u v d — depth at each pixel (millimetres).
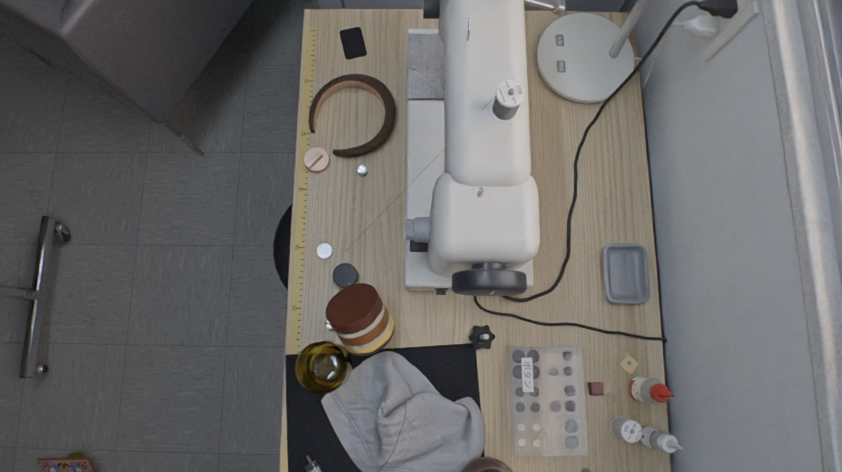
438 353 853
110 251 1660
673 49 897
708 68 788
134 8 1124
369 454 803
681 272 869
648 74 899
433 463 815
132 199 1694
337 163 916
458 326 862
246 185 1703
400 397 803
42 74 1782
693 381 826
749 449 680
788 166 597
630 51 934
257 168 1714
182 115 1751
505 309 867
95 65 1117
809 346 577
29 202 1692
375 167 915
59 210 1687
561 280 876
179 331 1612
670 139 909
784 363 618
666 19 922
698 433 807
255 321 1618
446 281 795
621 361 850
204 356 1597
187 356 1597
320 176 912
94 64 1114
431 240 678
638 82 947
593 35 939
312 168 903
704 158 800
